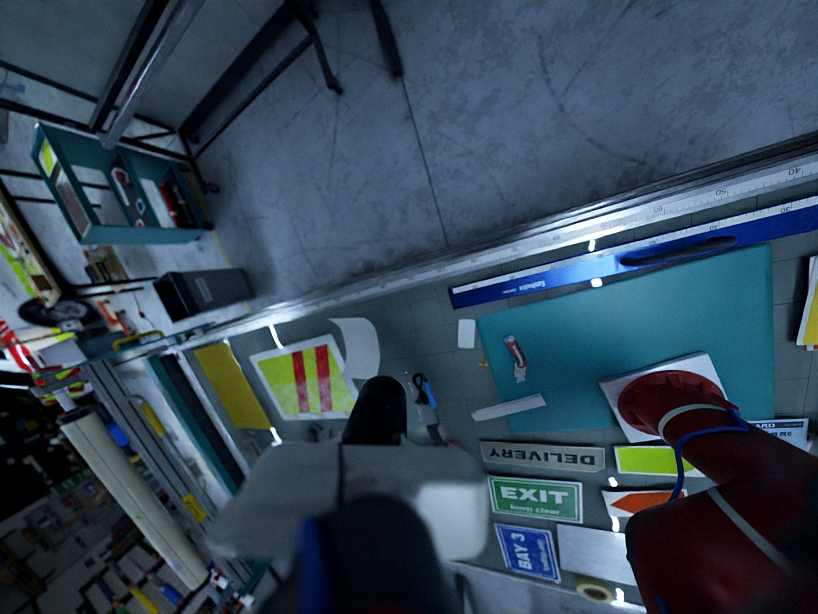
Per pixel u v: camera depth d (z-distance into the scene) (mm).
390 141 1345
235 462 1363
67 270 3834
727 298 426
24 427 5018
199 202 2078
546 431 655
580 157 1067
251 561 1331
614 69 931
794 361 425
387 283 685
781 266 392
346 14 1206
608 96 964
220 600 1200
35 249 1926
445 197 1342
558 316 549
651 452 563
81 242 1482
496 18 1008
